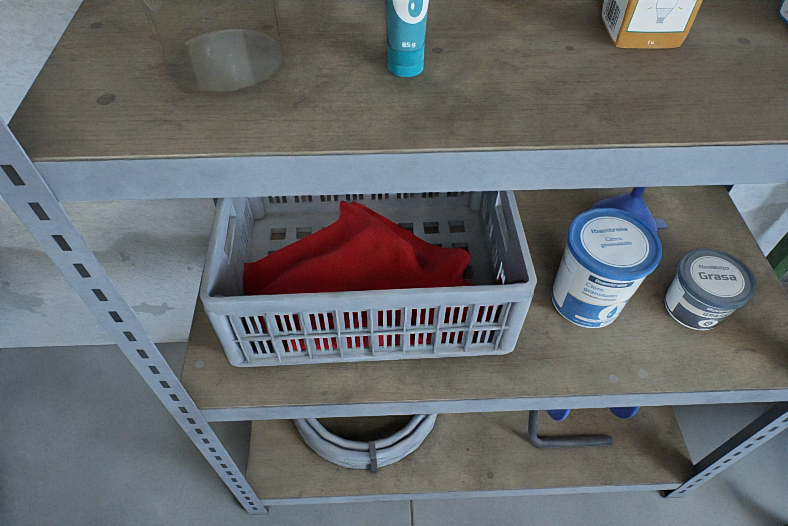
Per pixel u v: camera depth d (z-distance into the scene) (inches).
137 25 19.89
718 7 20.77
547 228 36.91
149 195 16.70
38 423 50.44
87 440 49.49
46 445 49.20
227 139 16.04
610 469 44.14
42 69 18.19
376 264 32.08
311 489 43.14
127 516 45.60
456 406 30.00
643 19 18.17
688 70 18.24
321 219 36.72
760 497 46.64
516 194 38.86
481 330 28.89
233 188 16.60
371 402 29.40
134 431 50.00
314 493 42.96
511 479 43.64
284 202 36.42
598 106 17.04
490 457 44.70
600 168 16.53
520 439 45.61
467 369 30.53
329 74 18.05
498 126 16.43
